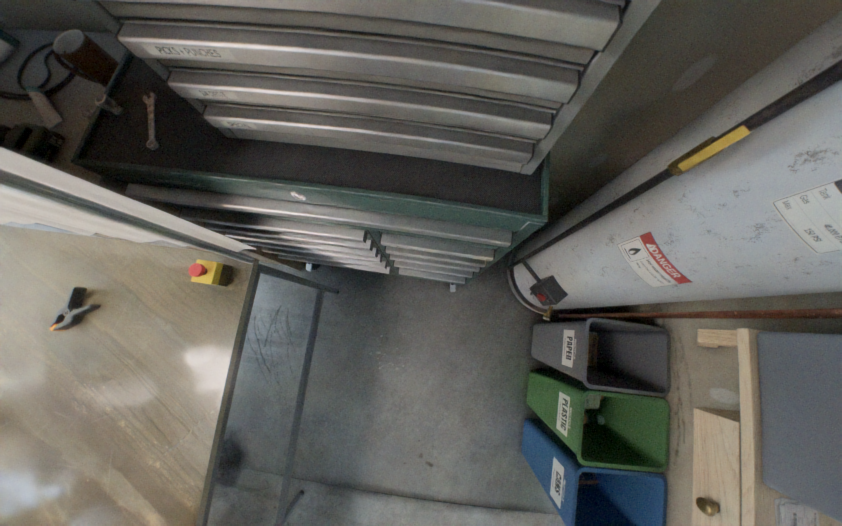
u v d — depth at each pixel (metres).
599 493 0.963
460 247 0.576
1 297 0.606
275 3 0.189
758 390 0.405
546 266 0.980
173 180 0.425
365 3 0.183
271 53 0.233
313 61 0.238
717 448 0.441
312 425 1.223
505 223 0.425
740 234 0.364
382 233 0.579
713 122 0.386
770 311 0.435
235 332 0.604
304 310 1.322
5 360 0.577
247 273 0.631
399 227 0.456
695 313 0.578
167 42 0.230
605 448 0.865
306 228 0.578
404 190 0.404
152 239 0.631
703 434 0.470
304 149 0.415
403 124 0.338
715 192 0.375
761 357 0.408
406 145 0.354
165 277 0.625
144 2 0.211
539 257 1.032
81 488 0.531
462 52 0.228
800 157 0.276
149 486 0.537
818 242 0.293
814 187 0.272
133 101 0.429
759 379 0.407
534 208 0.403
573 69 0.228
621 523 0.809
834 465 0.305
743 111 0.338
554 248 0.907
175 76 0.284
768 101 0.306
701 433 0.474
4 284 0.612
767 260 0.355
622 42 0.197
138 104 0.428
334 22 0.217
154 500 0.532
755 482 0.378
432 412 1.246
